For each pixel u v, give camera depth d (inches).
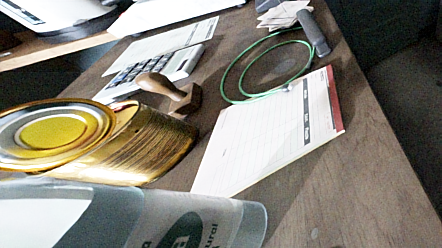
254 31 17.20
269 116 9.91
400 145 8.65
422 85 56.94
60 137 6.04
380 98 54.16
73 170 6.12
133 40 17.20
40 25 16.49
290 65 13.32
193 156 8.79
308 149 8.51
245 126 9.54
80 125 6.34
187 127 9.24
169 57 13.82
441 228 6.43
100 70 14.11
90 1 18.37
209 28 18.06
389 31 59.97
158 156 7.86
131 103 7.98
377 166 8.02
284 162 8.11
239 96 11.41
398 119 48.78
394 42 65.27
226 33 17.21
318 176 7.86
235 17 19.60
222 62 14.02
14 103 22.29
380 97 54.43
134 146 7.15
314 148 8.71
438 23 66.49
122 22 16.39
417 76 59.86
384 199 7.13
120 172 7.03
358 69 12.62
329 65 12.67
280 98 10.78
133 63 13.49
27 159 5.59
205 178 7.80
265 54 14.46
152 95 11.88
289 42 15.43
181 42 16.42
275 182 7.78
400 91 55.68
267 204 7.22
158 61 13.62
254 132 9.26
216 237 4.78
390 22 57.54
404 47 71.52
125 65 14.37
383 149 8.54
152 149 7.66
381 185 7.48
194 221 4.39
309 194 7.39
